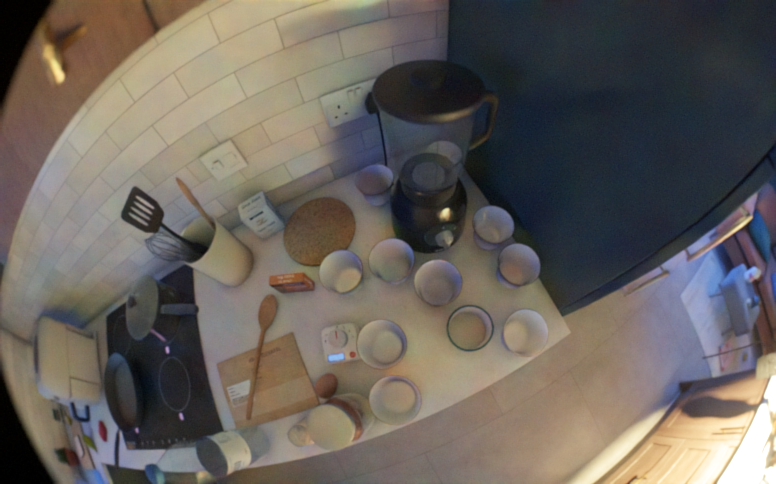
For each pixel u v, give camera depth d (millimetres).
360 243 621
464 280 576
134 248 471
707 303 1304
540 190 456
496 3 309
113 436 300
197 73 300
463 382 481
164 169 394
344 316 546
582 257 411
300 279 517
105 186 303
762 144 81
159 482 126
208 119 383
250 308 552
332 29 370
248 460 324
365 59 454
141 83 235
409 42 457
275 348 508
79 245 313
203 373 467
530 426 1131
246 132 458
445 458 1080
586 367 1248
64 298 327
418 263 596
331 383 452
